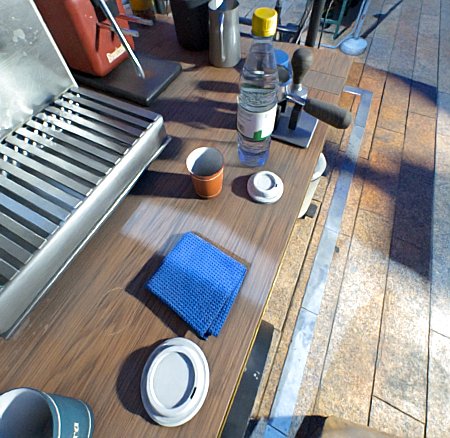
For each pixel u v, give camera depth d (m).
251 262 0.362
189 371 0.283
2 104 0.381
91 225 0.356
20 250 0.292
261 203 0.415
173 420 0.266
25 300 0.298
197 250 0.361
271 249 0.372
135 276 0.356
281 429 0.982
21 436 0.241
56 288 0.350
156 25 0.770
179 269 0.347
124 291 0.345
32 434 0.252
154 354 0.298
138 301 0.338
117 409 0.277
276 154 0.472
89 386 0.289
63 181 0.345
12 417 0.230
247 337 0.311
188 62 0.652
